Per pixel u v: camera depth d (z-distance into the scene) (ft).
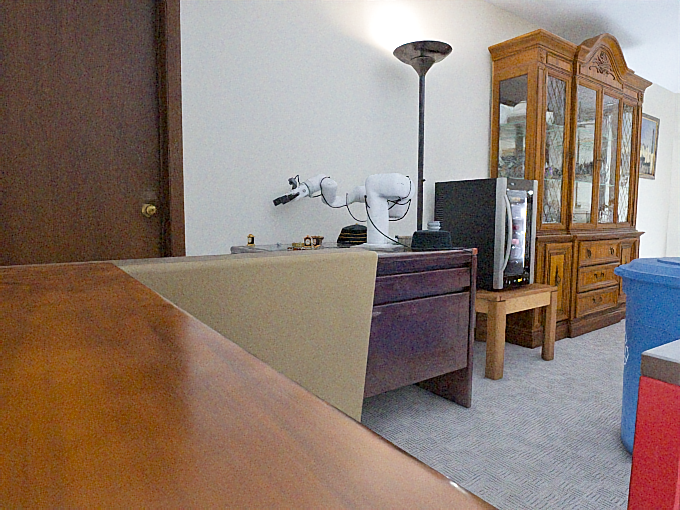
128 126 6.300
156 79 6.465
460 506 0.245
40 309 0.750
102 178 6.160
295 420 0.350
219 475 0.274
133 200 6.421
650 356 0.880
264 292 1.912
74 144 5.925
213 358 0.501
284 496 0.254
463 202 8.564
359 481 0.269
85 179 6.038
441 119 9.451
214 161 6.664
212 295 1.776
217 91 6.602
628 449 5.294
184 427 0.337
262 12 6.911
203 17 6.388
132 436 0.322
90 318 0.688
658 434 0.870
